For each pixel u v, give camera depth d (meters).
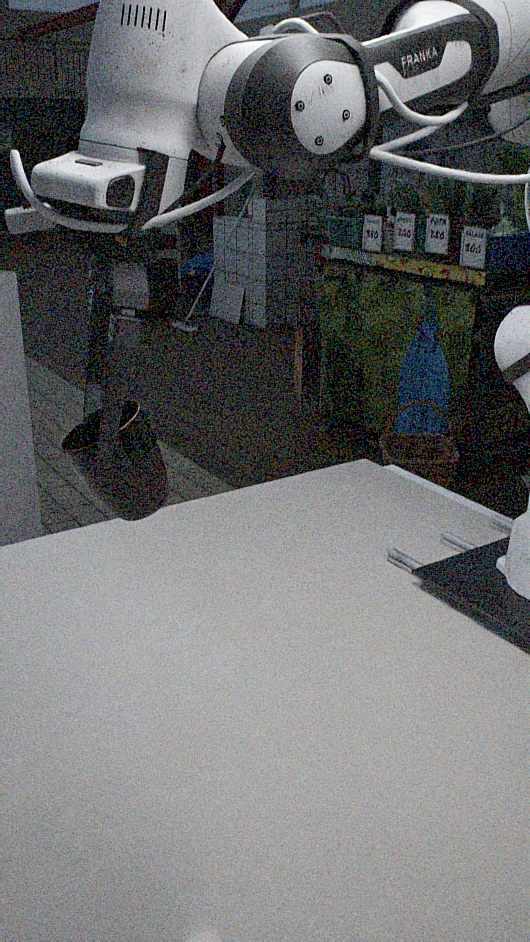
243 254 7.032
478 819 0.809
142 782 0.857
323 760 0.888
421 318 3.873
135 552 1.337
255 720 0.950
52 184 0.613
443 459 3.650
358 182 13.378
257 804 0.829
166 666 1.047
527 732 0.930
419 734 0.927
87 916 0.706
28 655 1.068
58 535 1.394
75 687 1.006
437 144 13.988
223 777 0.864
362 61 0.618
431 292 3.784
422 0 0.726
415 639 1.105
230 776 0.865
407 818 0.811
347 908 0.714
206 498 1.539
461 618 1.153
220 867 0.756
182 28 0.619
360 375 4.347
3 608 1.176
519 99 0.864
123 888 0.733
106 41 0.619
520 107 0.869
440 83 0.684
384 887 0.735
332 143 0.624
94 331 0.763
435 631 1.123
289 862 0.761
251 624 1.139
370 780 0.860
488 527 1.425
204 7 0.636
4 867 0.754
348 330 4.356
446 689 1.004
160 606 1.182
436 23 0.674
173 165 0.656
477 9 0.710
